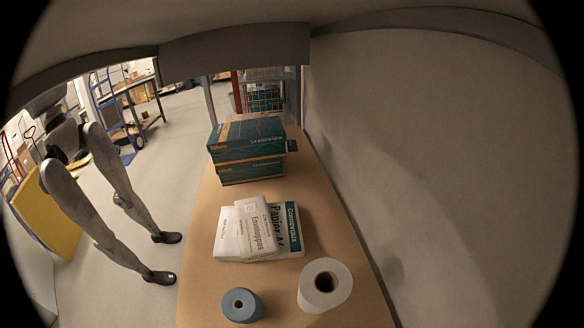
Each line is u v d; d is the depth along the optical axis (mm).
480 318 79
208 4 194
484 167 147
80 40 67
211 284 426
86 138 292
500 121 108
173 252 678
